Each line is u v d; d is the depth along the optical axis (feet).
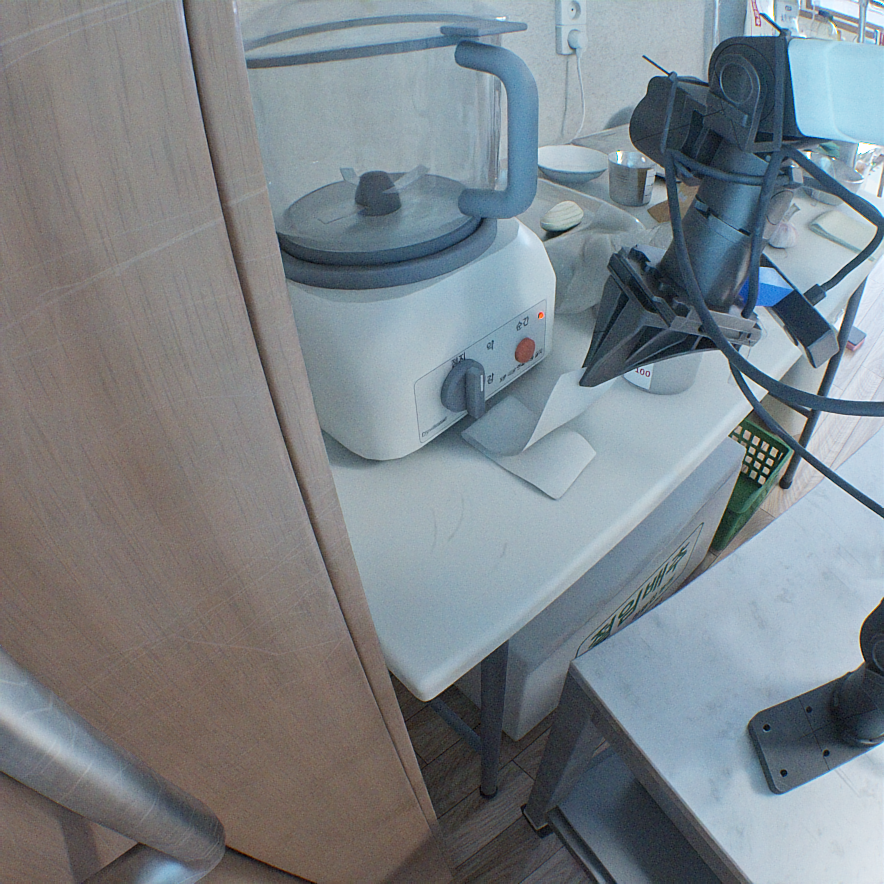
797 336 1.275
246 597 0.513
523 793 3.023
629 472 1.569
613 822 2.256
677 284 1.249
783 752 1.158
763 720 1.231
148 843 0.286
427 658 1.237
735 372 1.401
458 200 1.342
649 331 1.332
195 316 0.356
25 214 0.252
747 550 1.636
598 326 1.394
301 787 0.793
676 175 1.250
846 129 0.774
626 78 3.649
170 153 0.291
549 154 3.128
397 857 1.472
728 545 4.125
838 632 1.396
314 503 0.542
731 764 1.193
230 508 0.452
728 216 1.115
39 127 0.233
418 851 1.593
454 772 3.149
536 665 2.590
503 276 1.549
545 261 1.663
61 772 0.208
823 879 0.910
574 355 1.932
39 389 0.305
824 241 2.524
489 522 1.487
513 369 1.744
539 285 1.656
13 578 0.342
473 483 1.579
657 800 1.280
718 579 1.579
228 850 0.895
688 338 1.384
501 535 1.456
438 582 1.373
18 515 0.328
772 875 0.958
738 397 1.750
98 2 0.214
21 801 0.360
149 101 0.266
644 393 1.785
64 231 0.272
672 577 3.576
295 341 0.443
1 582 0.336
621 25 3.343
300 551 0.530
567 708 1.590
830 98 0.767
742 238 1.128
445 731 3.343
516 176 1.182
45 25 0.203
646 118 1.227
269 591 0.529
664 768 1.216
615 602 2.915
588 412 1.741
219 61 0.295
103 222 0.286
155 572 0.430
